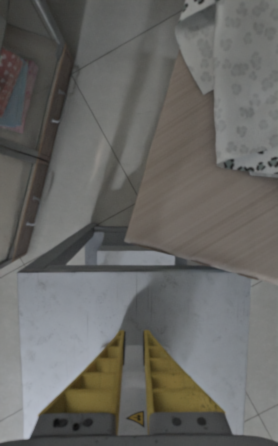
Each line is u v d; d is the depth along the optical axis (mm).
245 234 372
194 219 368
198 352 534
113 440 115
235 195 366
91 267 544
